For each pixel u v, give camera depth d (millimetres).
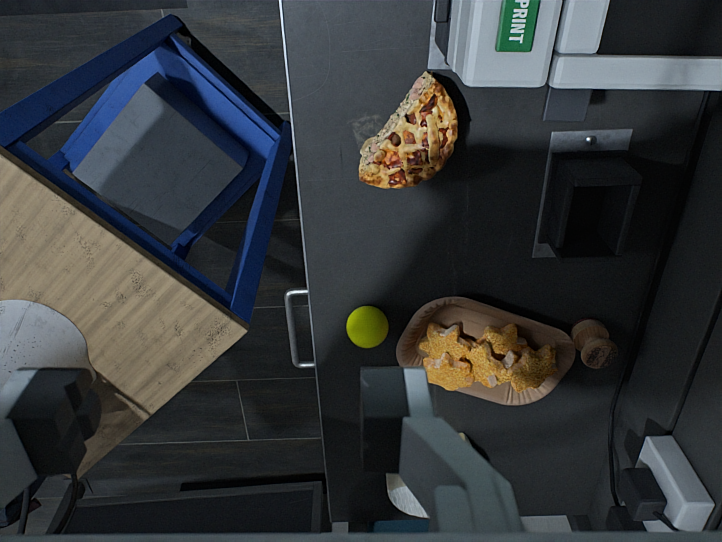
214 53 1349
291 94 515
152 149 1217
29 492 579
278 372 1907
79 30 1319
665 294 615
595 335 642
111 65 919
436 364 652
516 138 539
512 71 360
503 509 94
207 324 735
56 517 2079
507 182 564
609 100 520
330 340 673
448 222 588
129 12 1299
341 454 784
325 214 582
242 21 1311
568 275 625
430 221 587
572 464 800
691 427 575
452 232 594
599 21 345
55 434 115
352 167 554
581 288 635
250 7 1295
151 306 719
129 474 2188
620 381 705
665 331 618
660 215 586
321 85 511
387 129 508
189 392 1954
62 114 779
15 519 2011
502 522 92
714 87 368
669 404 615
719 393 528
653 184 567
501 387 708
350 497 836
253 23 1314
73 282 698
